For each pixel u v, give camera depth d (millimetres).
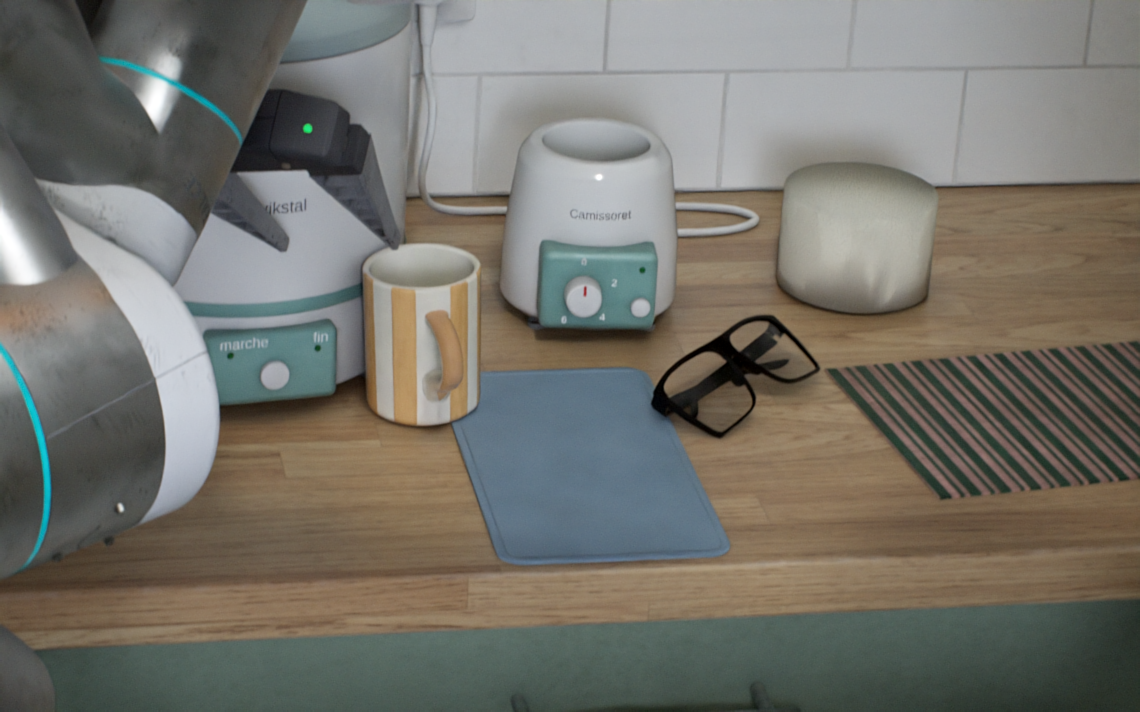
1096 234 2542
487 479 2090
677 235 2332
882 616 2091
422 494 2070
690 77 2533
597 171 2264
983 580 2047
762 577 2015
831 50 2547
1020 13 2564
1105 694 2150
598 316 2284
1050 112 2606
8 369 1265
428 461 2113
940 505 2096
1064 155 2625
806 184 2392
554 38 2498
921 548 2040
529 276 2301
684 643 2071
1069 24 2576
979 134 2602
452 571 1978
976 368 2291
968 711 2135
